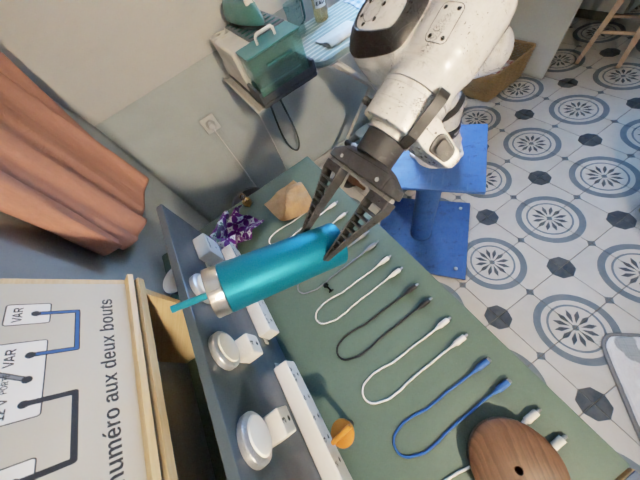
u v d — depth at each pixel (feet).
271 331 1.693
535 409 1.356
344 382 1.672
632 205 3.932
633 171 4.174
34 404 0.775
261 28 2.734
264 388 1.289
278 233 2.456
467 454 1.326
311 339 1.870
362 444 1.488
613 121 4.711
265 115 4.740
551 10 4.892
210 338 1.121
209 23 3.333
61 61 2.760
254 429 0.938
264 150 5.241
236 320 1.513
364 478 1.413
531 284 3.792
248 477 0.823
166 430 0.916
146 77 3.414
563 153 4.678
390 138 0.945
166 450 0.870
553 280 3.737
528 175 4.659
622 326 3.274
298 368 1.796
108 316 1.099
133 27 2.891
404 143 0.929
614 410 2.935
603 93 5.067
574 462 1.228
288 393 1.437
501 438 1.269
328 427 1.576
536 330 3.504
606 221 3.924
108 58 2.989
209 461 1.748
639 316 3.275
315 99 5.065
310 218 1.243
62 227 1.670
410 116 0.868
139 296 1.245
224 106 4.253
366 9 0.965
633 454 2.739
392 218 4.976
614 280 3.534
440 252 4.376
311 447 1.284
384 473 1.400
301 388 1.472
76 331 0.985
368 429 1.515
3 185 1.417
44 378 0.832
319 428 1.335
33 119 2.063
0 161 1.557
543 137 4.960
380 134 0.952
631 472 1.170
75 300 1.066
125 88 3.370
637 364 3.039
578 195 4.234
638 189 4.019
